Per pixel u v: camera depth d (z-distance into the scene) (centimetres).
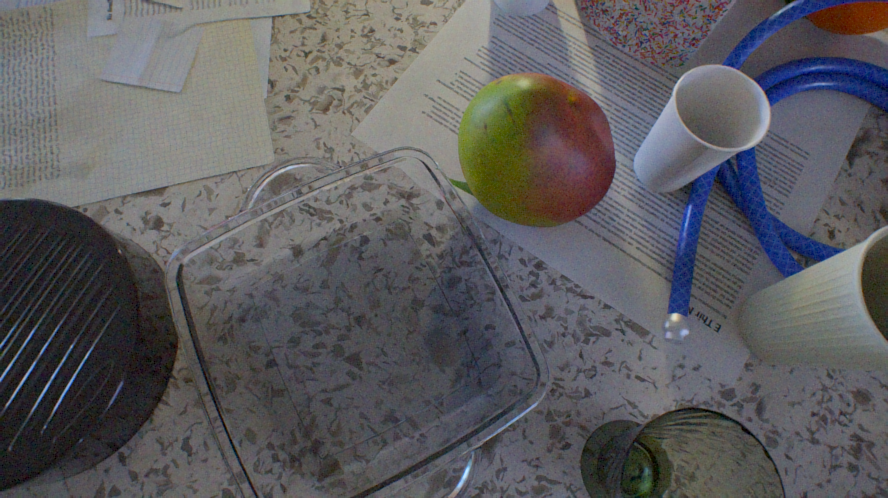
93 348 32.5
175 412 37.4
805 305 32.3
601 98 46.4
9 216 35.0
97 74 45.5
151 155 43.4
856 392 39.3
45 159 43.0
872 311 35.3
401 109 45.5
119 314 33.2
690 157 36.7
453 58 47.2
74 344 32.5
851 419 38.7
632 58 47.8
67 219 35.1
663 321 39.4
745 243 42.7
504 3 48.0
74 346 32.5
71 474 35.1
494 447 37.4
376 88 46.1
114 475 36.0
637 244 42.3
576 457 37.3
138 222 41.7
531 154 30.8
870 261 33.4
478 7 49.0
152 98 45.0
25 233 34.7
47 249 34.4
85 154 43.3
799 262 42.3
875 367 29.7
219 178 43.0
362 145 44.3
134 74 45.5
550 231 42.5
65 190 42.2
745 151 42.2
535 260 41.7
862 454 37.9
